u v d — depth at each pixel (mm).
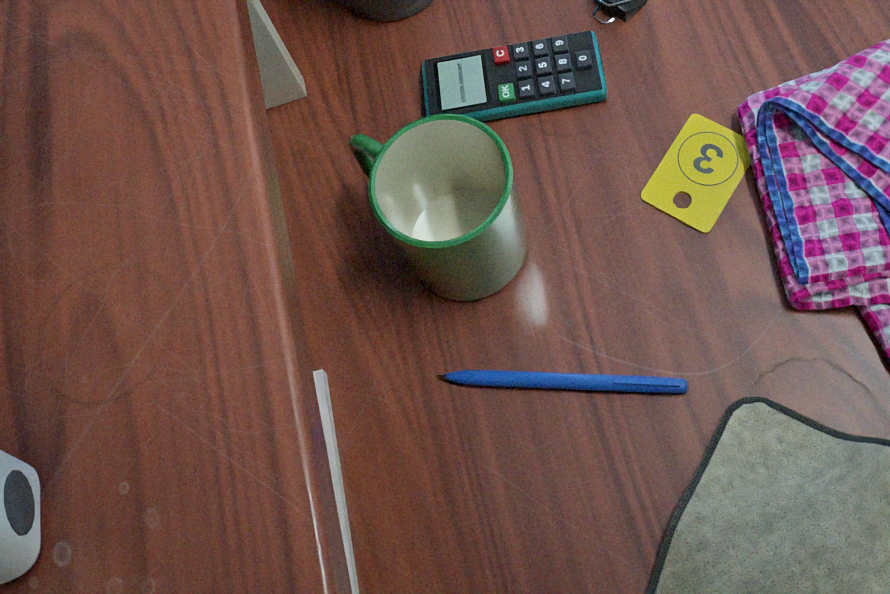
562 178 702
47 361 419
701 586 550
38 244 448
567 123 723
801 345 621
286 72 737
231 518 376
